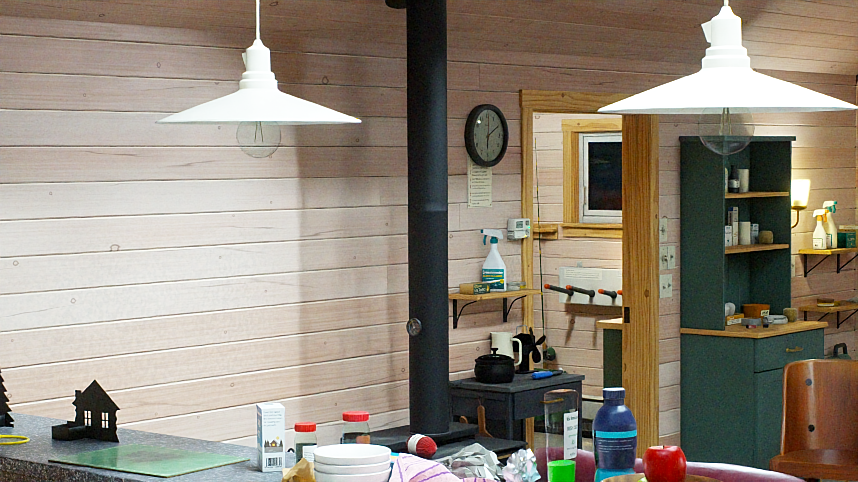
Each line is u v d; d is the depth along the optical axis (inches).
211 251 248.38
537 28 296.26
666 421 342.64
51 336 227.05
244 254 253.39
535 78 306.70
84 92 230.20
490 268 292.69
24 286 223.56
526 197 304.50
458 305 291.73
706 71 113.79
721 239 338.69
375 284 275.55
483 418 284.01
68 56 228.03
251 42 253.40
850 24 364.57
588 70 319.21
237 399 253.04
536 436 433.40
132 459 149.02
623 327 340.58
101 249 233.05
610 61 324.52
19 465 150.49
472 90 293.47
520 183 304.11
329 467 128.61
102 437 160.61
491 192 297.60
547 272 460.61
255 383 255.76
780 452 308.94
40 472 148.64
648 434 337.75
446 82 261.20
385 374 277.93
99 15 229.99
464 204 292.28
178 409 244.31
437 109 259.58
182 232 244.06
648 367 337.15
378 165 275.39
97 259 232.57
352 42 270.02
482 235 296.24
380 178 275.83
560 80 312.48
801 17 347.47
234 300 252.08
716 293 339.90
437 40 259.14
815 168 387.97
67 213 228.55
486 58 295.87
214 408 249.59
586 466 186.92
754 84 110.31
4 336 221.37
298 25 257.28
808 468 299.54
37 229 224.90
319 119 136.82
